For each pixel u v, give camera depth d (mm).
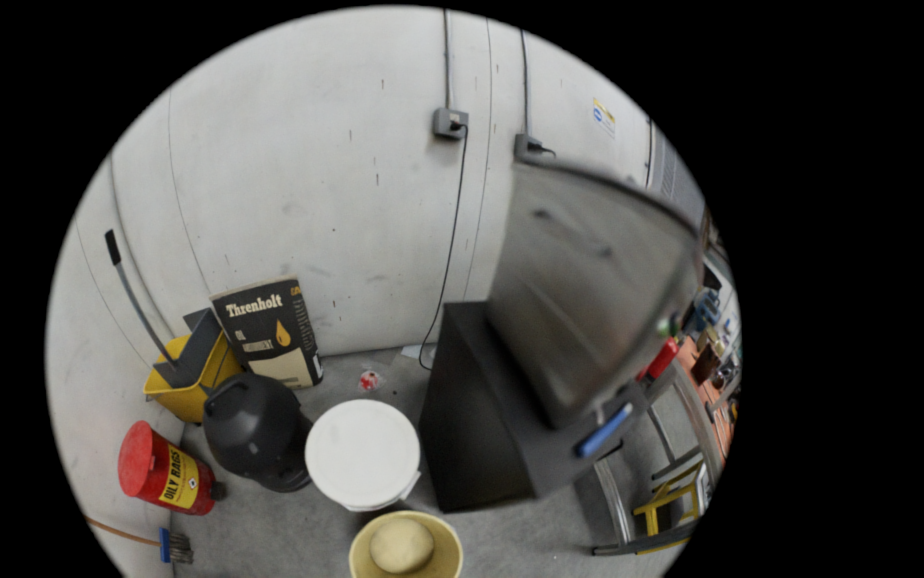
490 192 635
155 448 353
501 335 342
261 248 657
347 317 994
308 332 807
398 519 624
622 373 140
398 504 669
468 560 494
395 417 560
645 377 998
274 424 478
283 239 659
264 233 618
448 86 284
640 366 165
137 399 461
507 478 255
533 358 267
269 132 342
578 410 190
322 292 870
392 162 529
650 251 67
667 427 623
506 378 304
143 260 435
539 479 195
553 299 211
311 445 497
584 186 108
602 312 142
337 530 587
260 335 744
